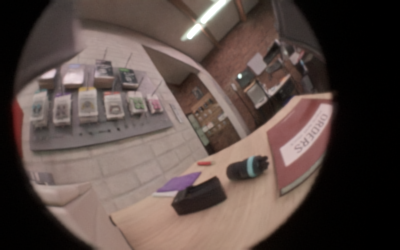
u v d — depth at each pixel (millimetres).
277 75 1560
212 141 3083
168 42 2030
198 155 540
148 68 814
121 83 475
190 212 98
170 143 482
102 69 374
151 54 1367
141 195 247
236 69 2430
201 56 2996
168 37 1907
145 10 1154
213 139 3058
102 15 842
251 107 2217
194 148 559
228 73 2616
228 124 2703
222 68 2726
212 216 72
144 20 1328
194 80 3449
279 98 1395
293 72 1119
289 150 59
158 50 1355
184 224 76
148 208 164
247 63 2086
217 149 2952
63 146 166
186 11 1282
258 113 2074
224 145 2792
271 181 58
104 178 217
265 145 156
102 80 365
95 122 300
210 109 3081
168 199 191
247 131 1946
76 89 300
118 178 246
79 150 211
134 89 539
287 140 78
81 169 180
